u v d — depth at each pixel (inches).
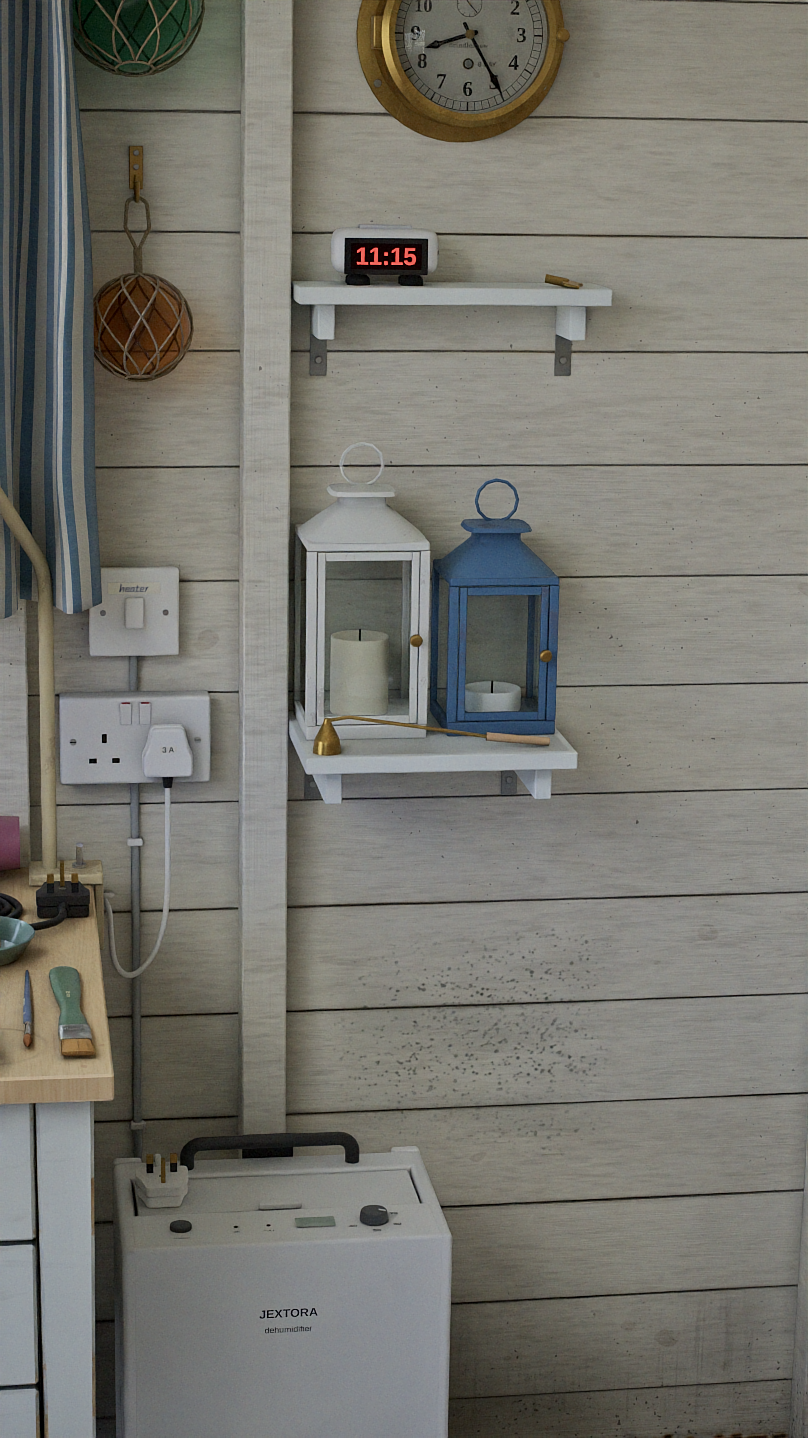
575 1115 107.09
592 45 97.02
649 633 102.70
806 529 102.66
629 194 98.54
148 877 102.04
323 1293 92.88
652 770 104.07
